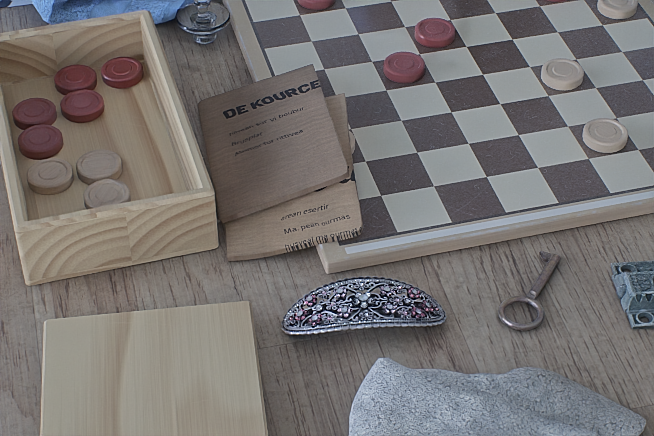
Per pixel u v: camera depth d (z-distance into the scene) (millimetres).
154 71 916
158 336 757
